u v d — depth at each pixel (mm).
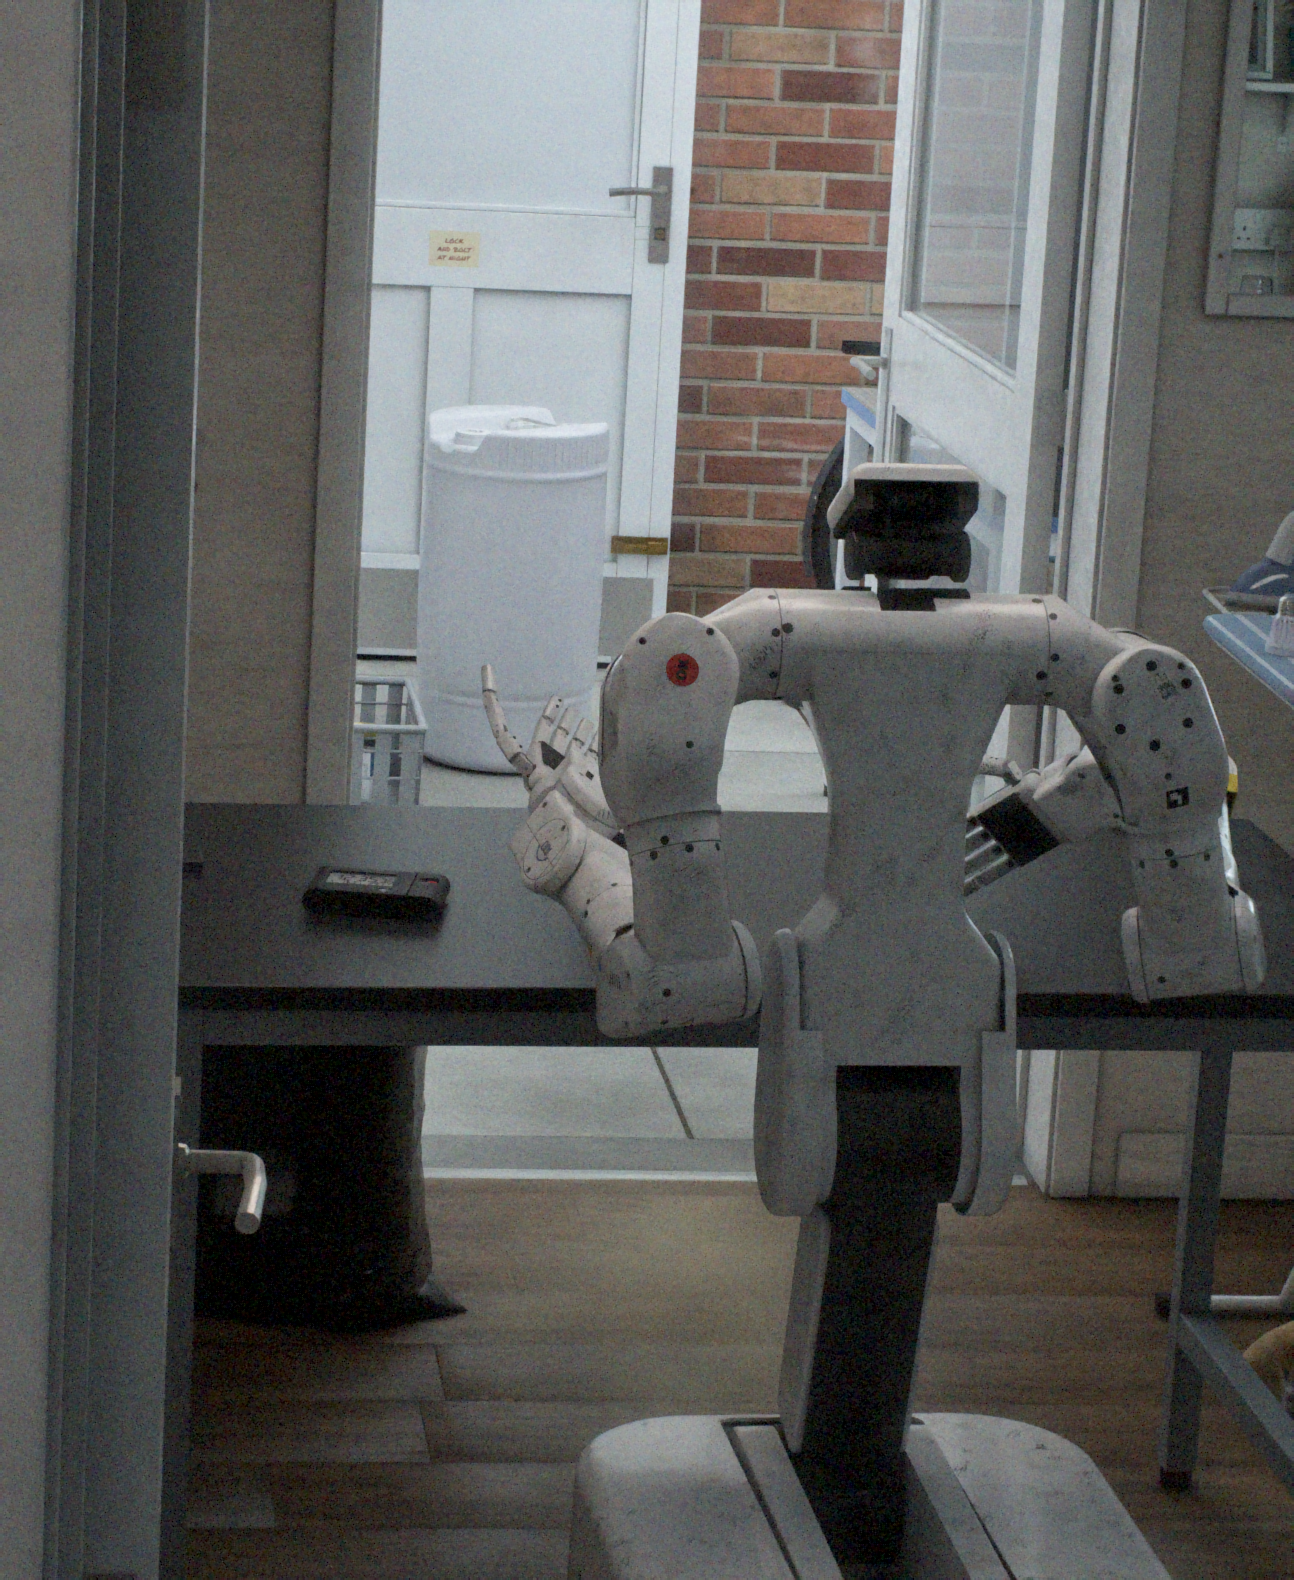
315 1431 5303
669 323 9369
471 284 9314
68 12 1884
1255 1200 6325
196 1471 5166
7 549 1936
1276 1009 4431
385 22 9189
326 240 5843
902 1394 4241
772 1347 5655
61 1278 2033
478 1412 5388
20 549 1936
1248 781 6187
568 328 9367
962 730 4065
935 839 4074
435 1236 5990
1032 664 4070
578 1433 5341
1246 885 4838
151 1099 2150
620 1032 4051
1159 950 4197
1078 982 4430
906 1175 4099
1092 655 4080
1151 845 4139
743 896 4678
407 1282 5651
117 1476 2194
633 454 9429
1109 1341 5743
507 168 9281
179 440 2075
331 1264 5599
